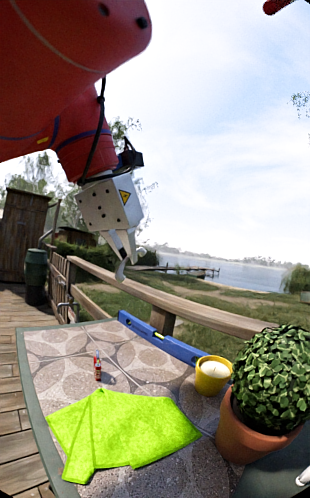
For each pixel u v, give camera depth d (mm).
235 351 2144
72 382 242
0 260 2116
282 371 98
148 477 75
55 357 304
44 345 334
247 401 104
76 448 98
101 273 815
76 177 209
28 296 1798
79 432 126
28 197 2432
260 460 77
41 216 2661
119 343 450
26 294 1826
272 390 91
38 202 2582
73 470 66
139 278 8471
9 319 1269
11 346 904
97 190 233
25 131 92
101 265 7000
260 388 103
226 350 2188
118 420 163
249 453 75
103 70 56
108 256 7092
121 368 331
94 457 91
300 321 3183
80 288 4626
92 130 181
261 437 74
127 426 157
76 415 159
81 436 120
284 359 103
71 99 81
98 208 250
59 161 206
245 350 167
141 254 337
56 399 183
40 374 229
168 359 396
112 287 5608
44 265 1951
